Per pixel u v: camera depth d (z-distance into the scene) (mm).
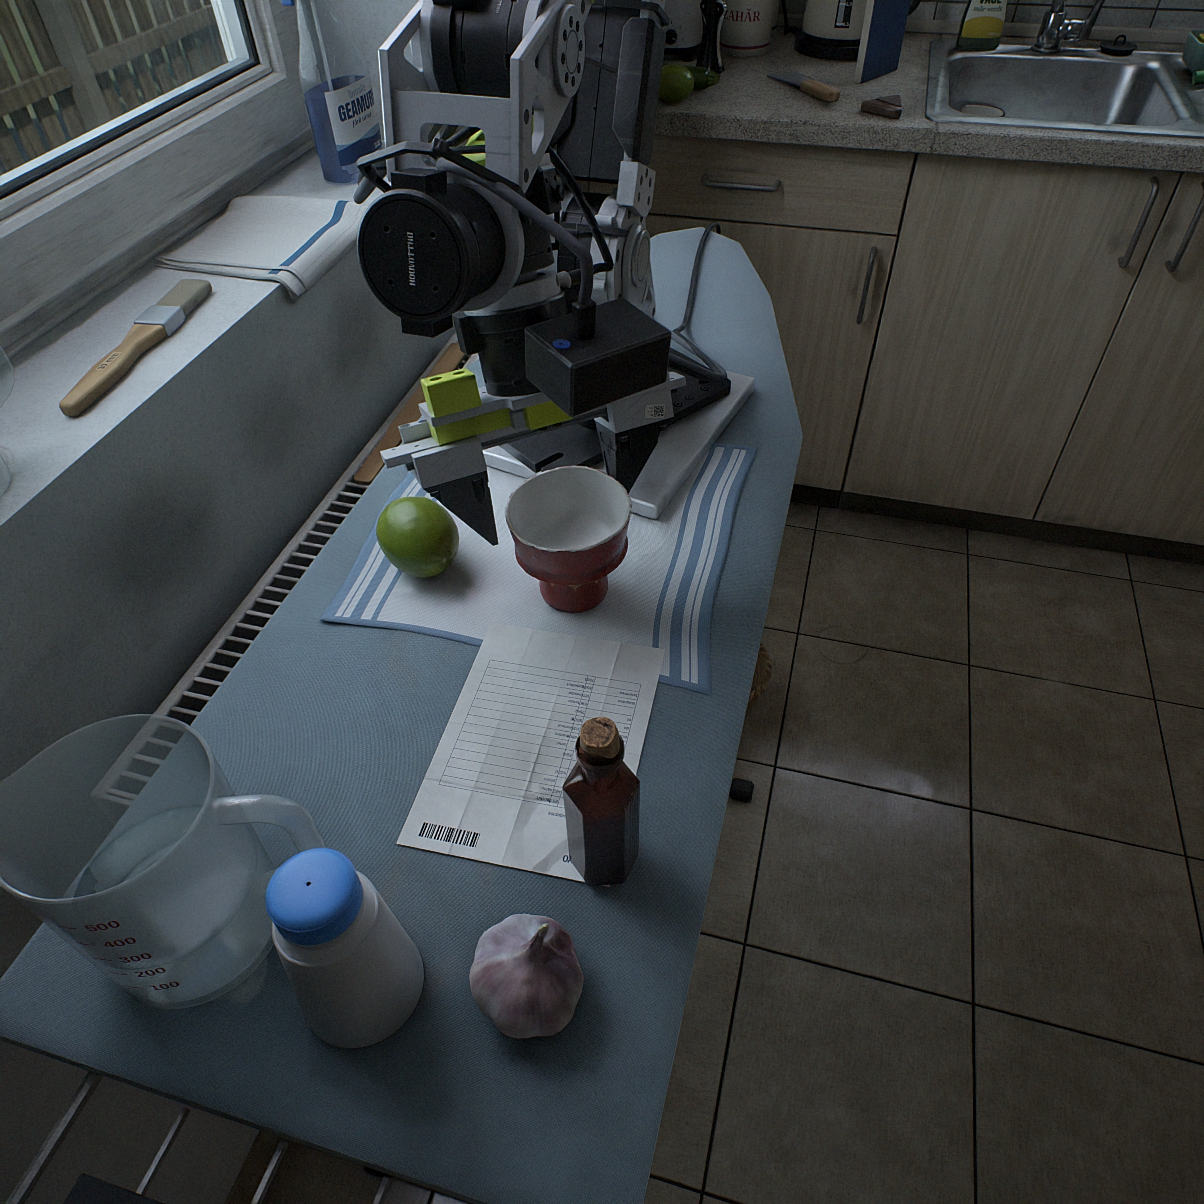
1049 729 1610
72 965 459
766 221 1585
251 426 844
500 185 427
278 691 586
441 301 433
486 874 490
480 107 428
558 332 462
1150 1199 1104
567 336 459
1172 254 1443
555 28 435
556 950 420
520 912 474
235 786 534
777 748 1597
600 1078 415
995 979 1298
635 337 461
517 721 562
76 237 778
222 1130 1030
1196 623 1784
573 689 580
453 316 526
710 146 1523
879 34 1511
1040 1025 1252
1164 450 1679
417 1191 1128
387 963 403
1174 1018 1254
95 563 687
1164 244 1436
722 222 1609
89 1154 808
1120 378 1607
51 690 667
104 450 675
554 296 516
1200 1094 1186
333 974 380
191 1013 441
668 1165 1142
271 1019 438
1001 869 1420
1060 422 1697
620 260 644
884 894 1395
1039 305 1557
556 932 429
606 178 628
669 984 445
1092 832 1462
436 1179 392
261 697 582
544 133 451
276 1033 433
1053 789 1521
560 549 558
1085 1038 1238
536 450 726
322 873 373
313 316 910
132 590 730
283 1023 436
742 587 645
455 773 536
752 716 1646
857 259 1588
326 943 370
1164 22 1671
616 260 635
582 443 732
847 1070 1216
